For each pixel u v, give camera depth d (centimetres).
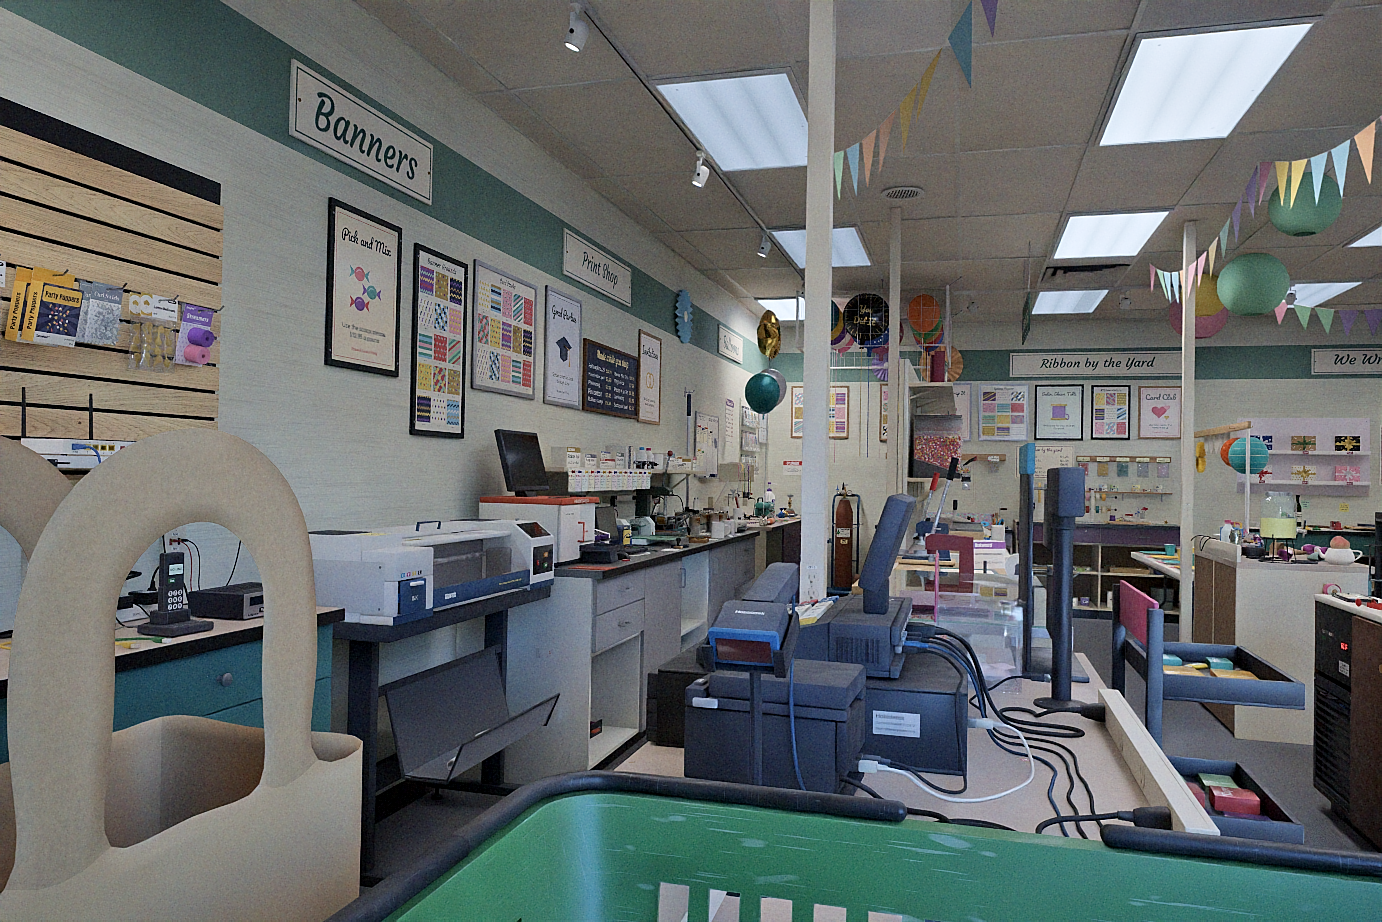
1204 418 933.5
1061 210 576.1
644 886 45.1
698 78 388.0
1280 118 424.8
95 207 234.1
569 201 517.1
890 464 571.9
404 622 281.8
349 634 280.0
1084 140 457.0
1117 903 39.8
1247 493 590.7
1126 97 399.8
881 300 794.4
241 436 285.4
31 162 218.0
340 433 330.6
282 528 38.7
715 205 580.0
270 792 38.0
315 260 316.7
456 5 335.7
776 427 1047.1
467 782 375.5
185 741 47.4
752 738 95.9
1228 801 182.0
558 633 395.0
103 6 238.0
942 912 41.5
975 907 41.2
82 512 30.1
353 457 337.8
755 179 527.5
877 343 845.0
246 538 36.7
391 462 360.2
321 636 257.0
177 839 33.5
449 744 323.9
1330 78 382.0
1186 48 353.5
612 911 45.2
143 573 252.0
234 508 36.1
